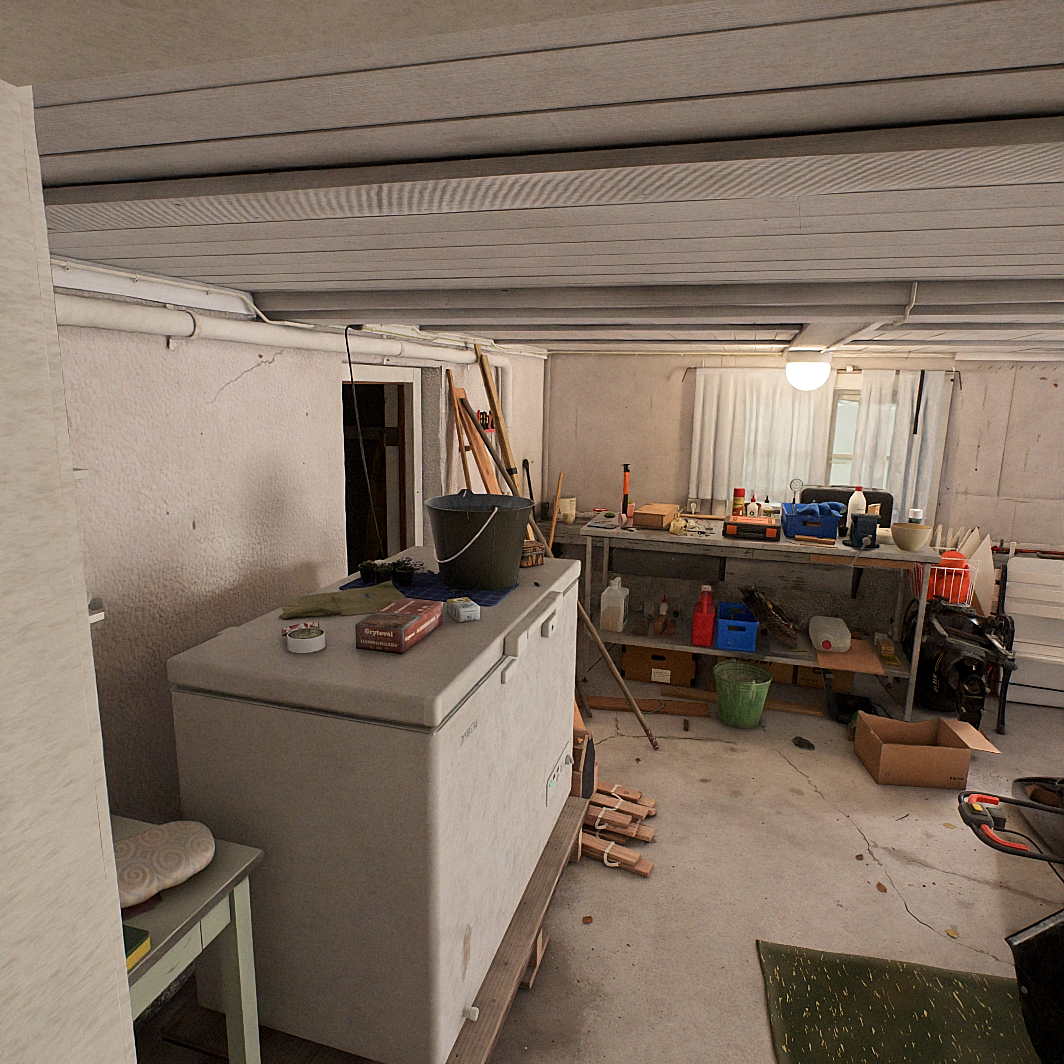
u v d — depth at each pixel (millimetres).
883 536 3732
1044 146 631
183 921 1236
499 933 1858
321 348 2307
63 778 439
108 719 1712
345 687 1392
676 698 3966
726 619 4211
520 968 1863
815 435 4764
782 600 4832
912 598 4595
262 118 679
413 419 3360
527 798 2023
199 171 855
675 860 2608
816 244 1201
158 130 718
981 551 4036
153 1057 1811
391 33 313
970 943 2243
